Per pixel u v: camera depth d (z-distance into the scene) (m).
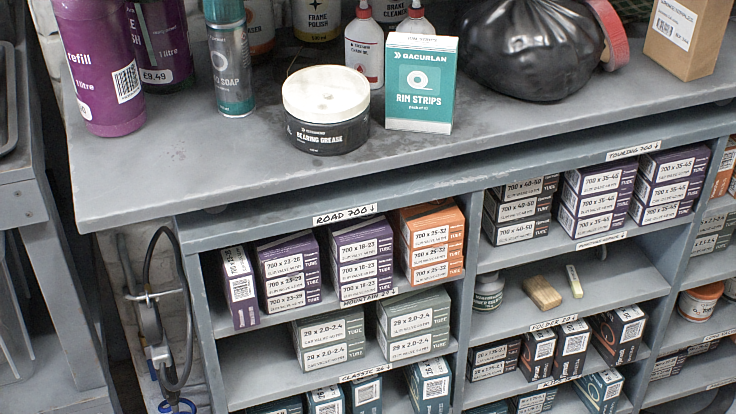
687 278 1.460
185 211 1.019
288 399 1.376
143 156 1.070
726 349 1.766
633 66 1.221
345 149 1.065
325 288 1.220
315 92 1.056
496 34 1.105
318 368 1.315
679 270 1.421
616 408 1.658
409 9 1.117
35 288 1.501
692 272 1.471
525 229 1.275
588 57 1.126
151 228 1.481
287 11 1.307
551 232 1.305
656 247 1.464
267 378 1.306
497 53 1.104
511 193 1.219
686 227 1.368
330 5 1.218
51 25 1.202
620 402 1.668
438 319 1.302
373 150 1.076
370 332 1.374
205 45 1.273
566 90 1.124
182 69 1.157
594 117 1.136
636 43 1.269
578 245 1.294
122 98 1.065
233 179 1.035
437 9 1.352
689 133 1.212
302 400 1.446
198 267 1.081
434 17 1.332
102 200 1.007
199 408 1.820
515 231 1.272
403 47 1.028
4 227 1.074
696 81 1.191
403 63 1.042
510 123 1.118
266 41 1.218
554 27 1.099
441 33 1.295
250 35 1.200
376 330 1.351
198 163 1.059
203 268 1.252
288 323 1.350
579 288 1.426
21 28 1.285
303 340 1.268
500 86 1.137
